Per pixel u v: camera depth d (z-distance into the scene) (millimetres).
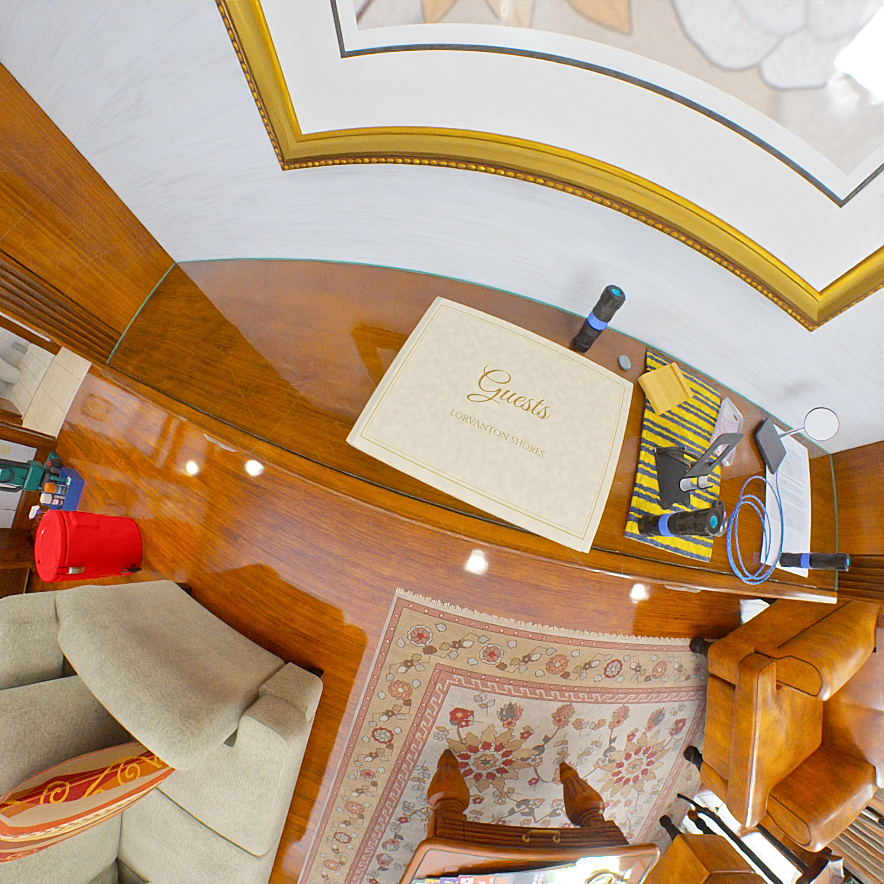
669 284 287
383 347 399
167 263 489
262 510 1050
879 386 168
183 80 124
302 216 362
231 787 330
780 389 313
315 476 339
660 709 743
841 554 177
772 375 302
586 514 304
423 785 675
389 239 389
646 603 925
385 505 330
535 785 661
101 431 1155
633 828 505
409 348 367
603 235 272
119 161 209
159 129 176
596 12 65
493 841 326
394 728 777
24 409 1237
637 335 402
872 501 223
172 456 1113
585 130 153
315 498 1071
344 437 360
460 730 777
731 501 327
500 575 990
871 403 196
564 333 409
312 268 458
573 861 248
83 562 608
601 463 322
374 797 642
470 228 335
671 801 536
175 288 476
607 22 68
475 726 783
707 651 713
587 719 767
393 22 95
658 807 534
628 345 407
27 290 193
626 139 144
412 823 592
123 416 1186
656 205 182
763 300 218
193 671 470
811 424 257
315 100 164
